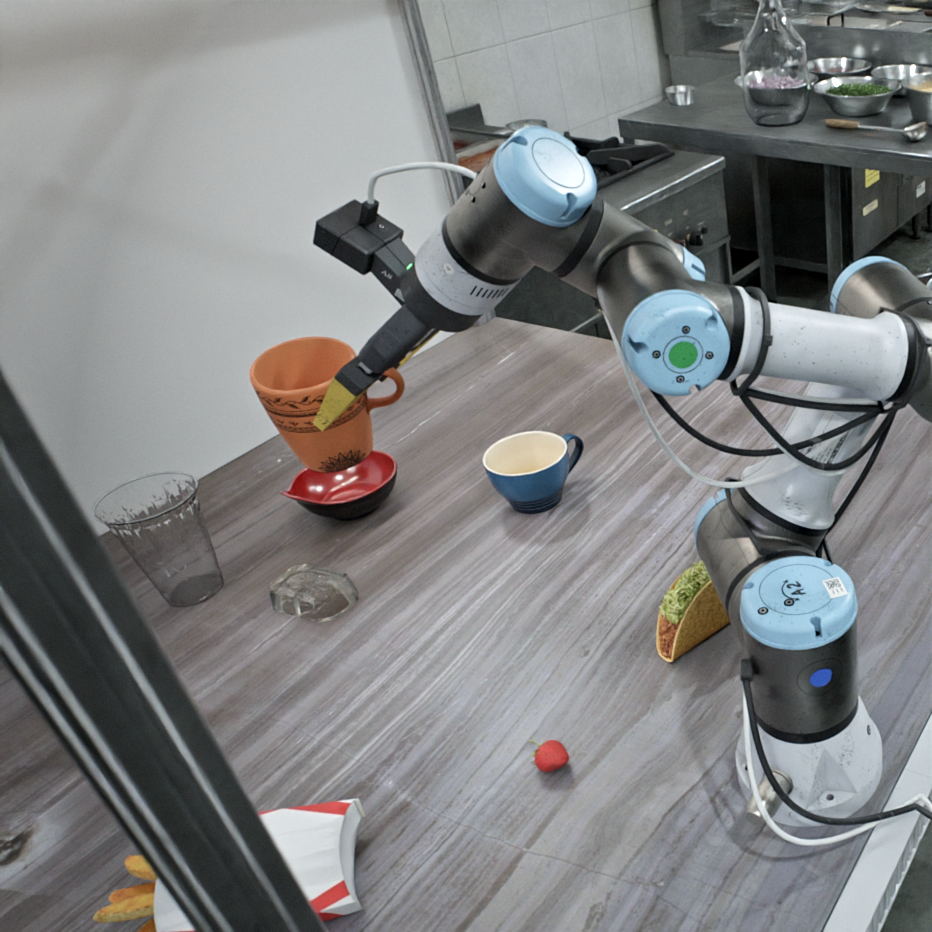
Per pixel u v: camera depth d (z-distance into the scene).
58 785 0.862
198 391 1.235
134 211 1.121
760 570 0.769
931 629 1.008
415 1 1.378
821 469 0.732
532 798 0.842
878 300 0.753
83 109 1.053
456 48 2.729
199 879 0.238
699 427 1.348
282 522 1.181
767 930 0.739
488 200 0.621
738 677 0.956
